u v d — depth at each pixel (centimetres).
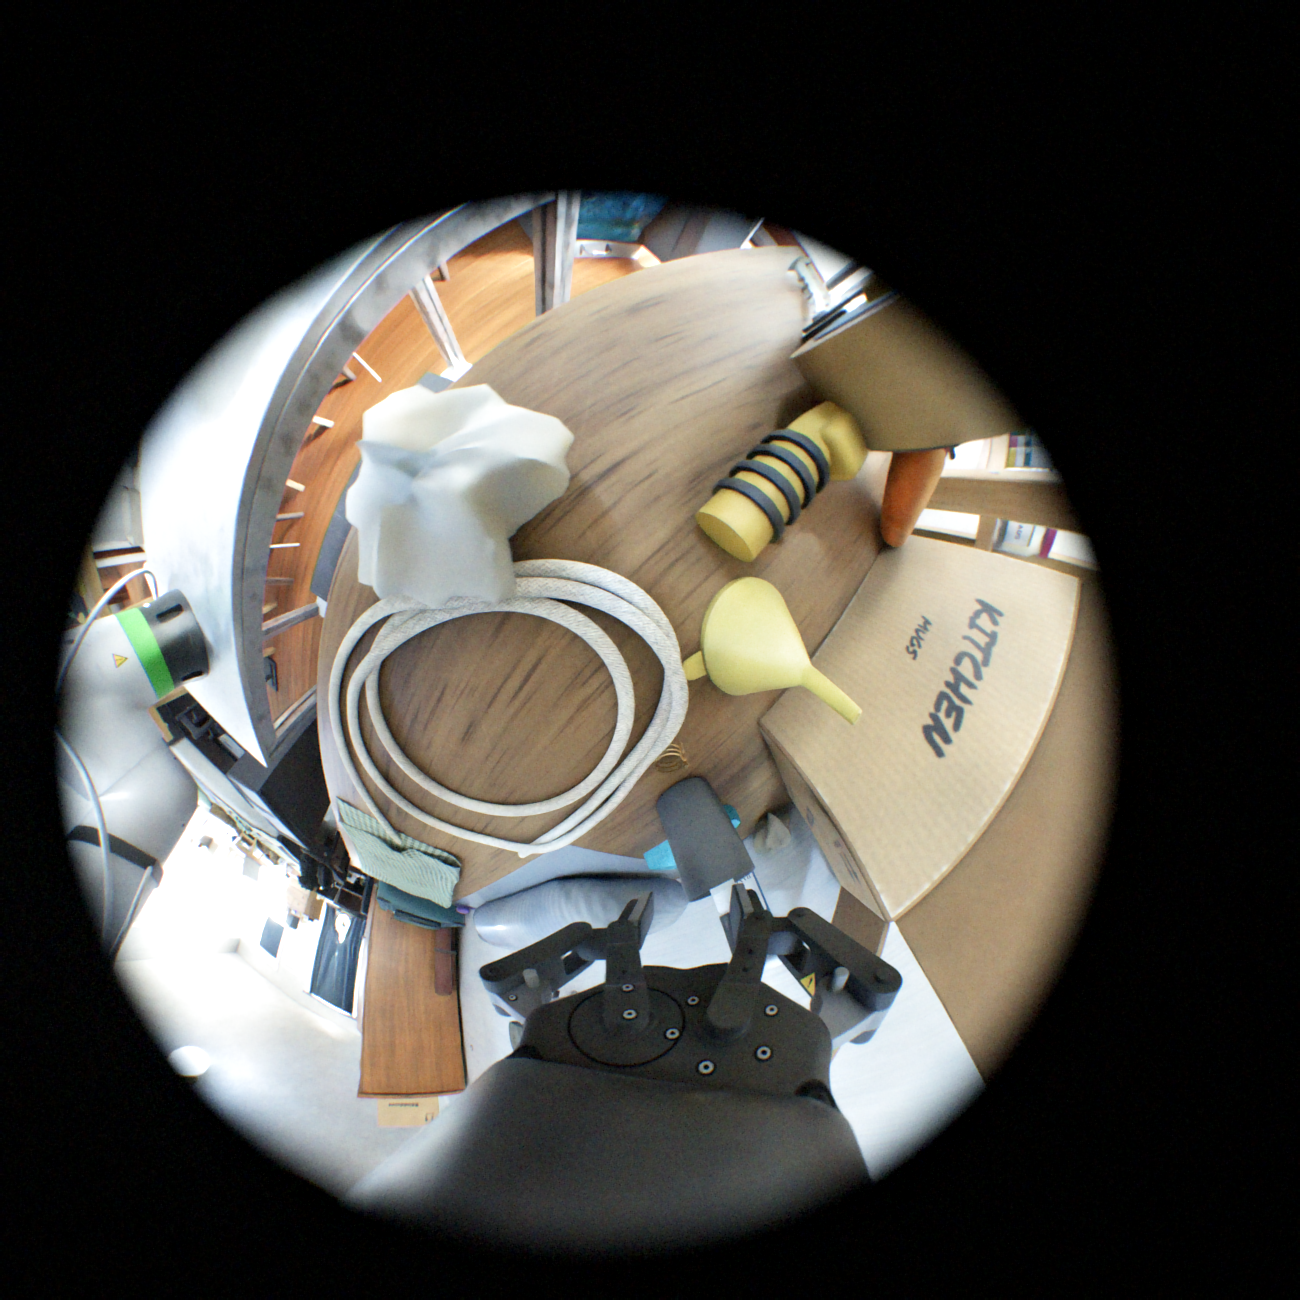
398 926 74.8
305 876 76.7
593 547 7.7
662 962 30.2
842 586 8.4
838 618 10.1
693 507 6.6
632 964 5.0
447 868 19.9
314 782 63.8
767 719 14.1
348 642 6.7
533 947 6.7
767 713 14.2
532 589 7.5
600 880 25.0
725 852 11.9
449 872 20.9
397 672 9.1
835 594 8.9
